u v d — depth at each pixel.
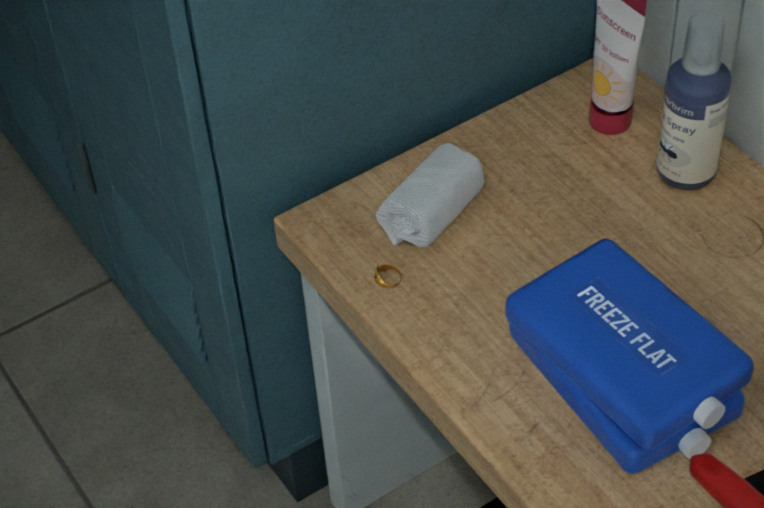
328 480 1.591
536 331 1.110
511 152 1.321
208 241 1.298
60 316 1.828
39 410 1.730
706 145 1.237
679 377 1.067
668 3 1.312
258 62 1.189
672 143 1.244
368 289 1.219
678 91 1.204
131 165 1.411
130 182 1.445
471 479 1.637
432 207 1.210
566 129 1.338
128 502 1.638
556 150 1.320
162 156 1.301
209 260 1.324
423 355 1.169
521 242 1.246
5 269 1.886
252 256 1.330
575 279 1.135
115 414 1.721
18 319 1.828
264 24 1.168
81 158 1.551
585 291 1.126
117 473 1.665
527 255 1.236
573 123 1.343
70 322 1.820
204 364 1.526
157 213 1.409
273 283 1.371
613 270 1.140
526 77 1.400
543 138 1.331
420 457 1.621
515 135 1.336
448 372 1.156
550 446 1.104
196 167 1.227
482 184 1.256
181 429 1.702
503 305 1.200
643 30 1.363
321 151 1.298
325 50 1.225
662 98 1.360
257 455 1.532
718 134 1.236
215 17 1.135
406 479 1.633
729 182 1.283
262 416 1.492
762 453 1.091
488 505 1.578
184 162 1.250
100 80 1.367
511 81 1.391
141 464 1.671
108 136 1.438
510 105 1.364
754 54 1.242
